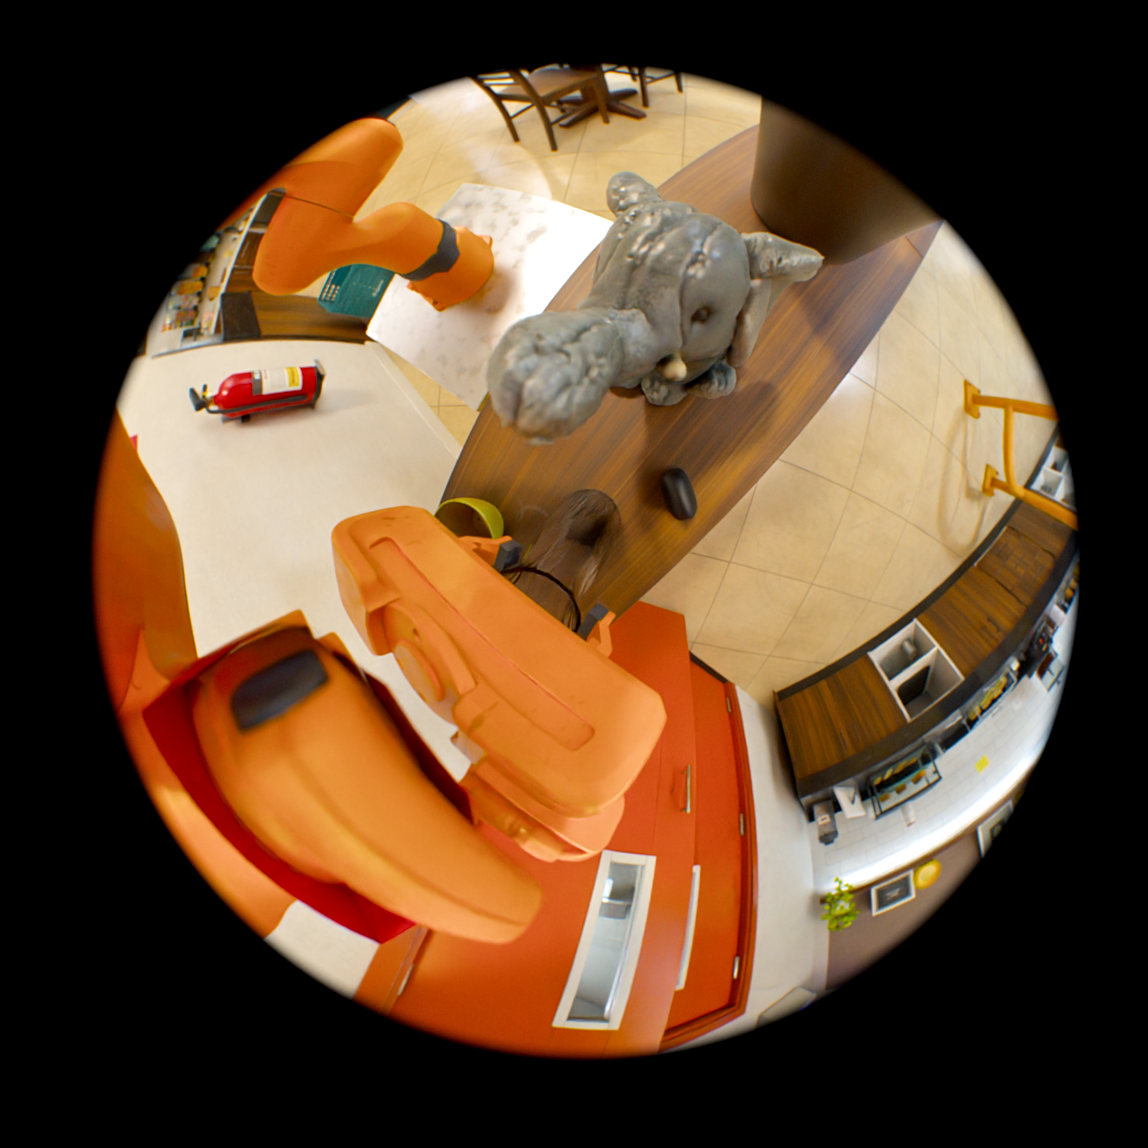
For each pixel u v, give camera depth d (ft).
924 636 3.075
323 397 2.435
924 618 3.208
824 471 3.420
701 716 4.501
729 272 0.231
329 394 2.540
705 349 0.387
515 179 1.789
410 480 3.358
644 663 3.891
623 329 0.302
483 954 0.553
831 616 4.474
